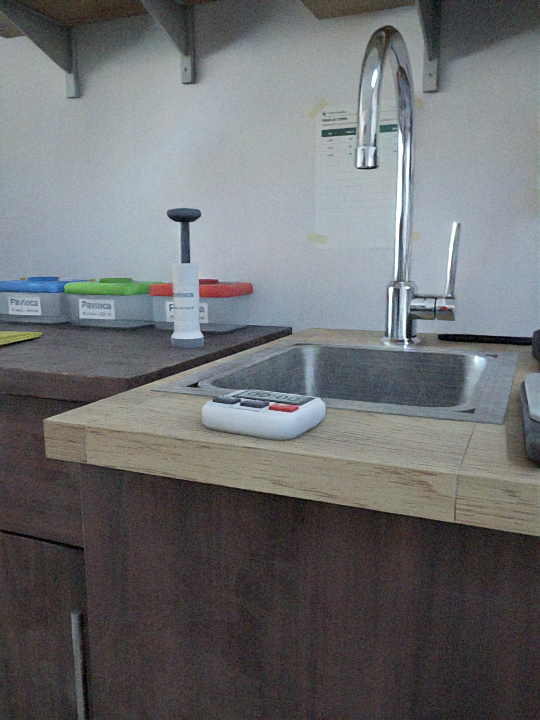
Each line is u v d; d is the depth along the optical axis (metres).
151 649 0.483
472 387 0.739
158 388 0.564
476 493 0.349
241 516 0.431
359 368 0.796
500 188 0.866
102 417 0.472
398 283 0.804
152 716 0.493
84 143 1.123
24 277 1.118
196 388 0.563
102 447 0.449
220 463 0.412
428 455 0.381
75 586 0.711
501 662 0.375
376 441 0.410
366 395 0.797
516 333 0.888
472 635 0.379
